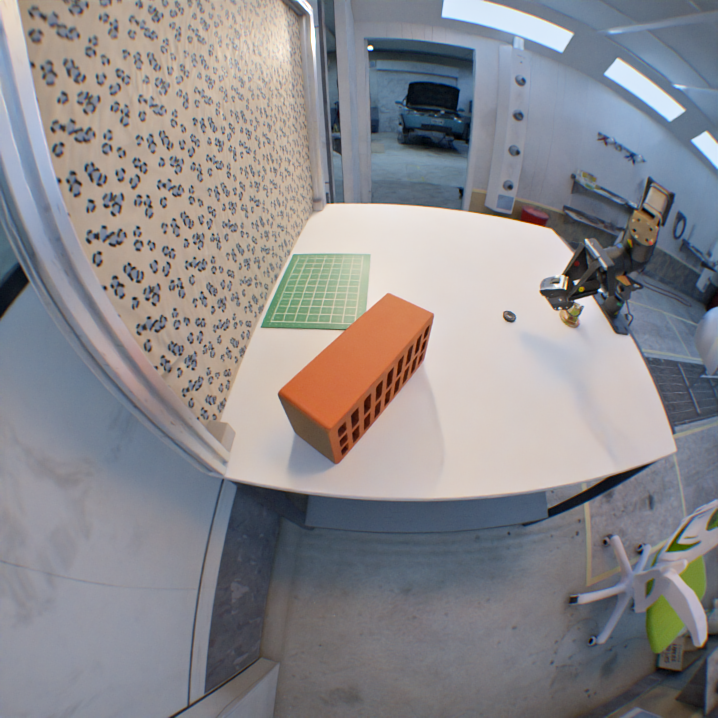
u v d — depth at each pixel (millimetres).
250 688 361
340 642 711
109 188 171
